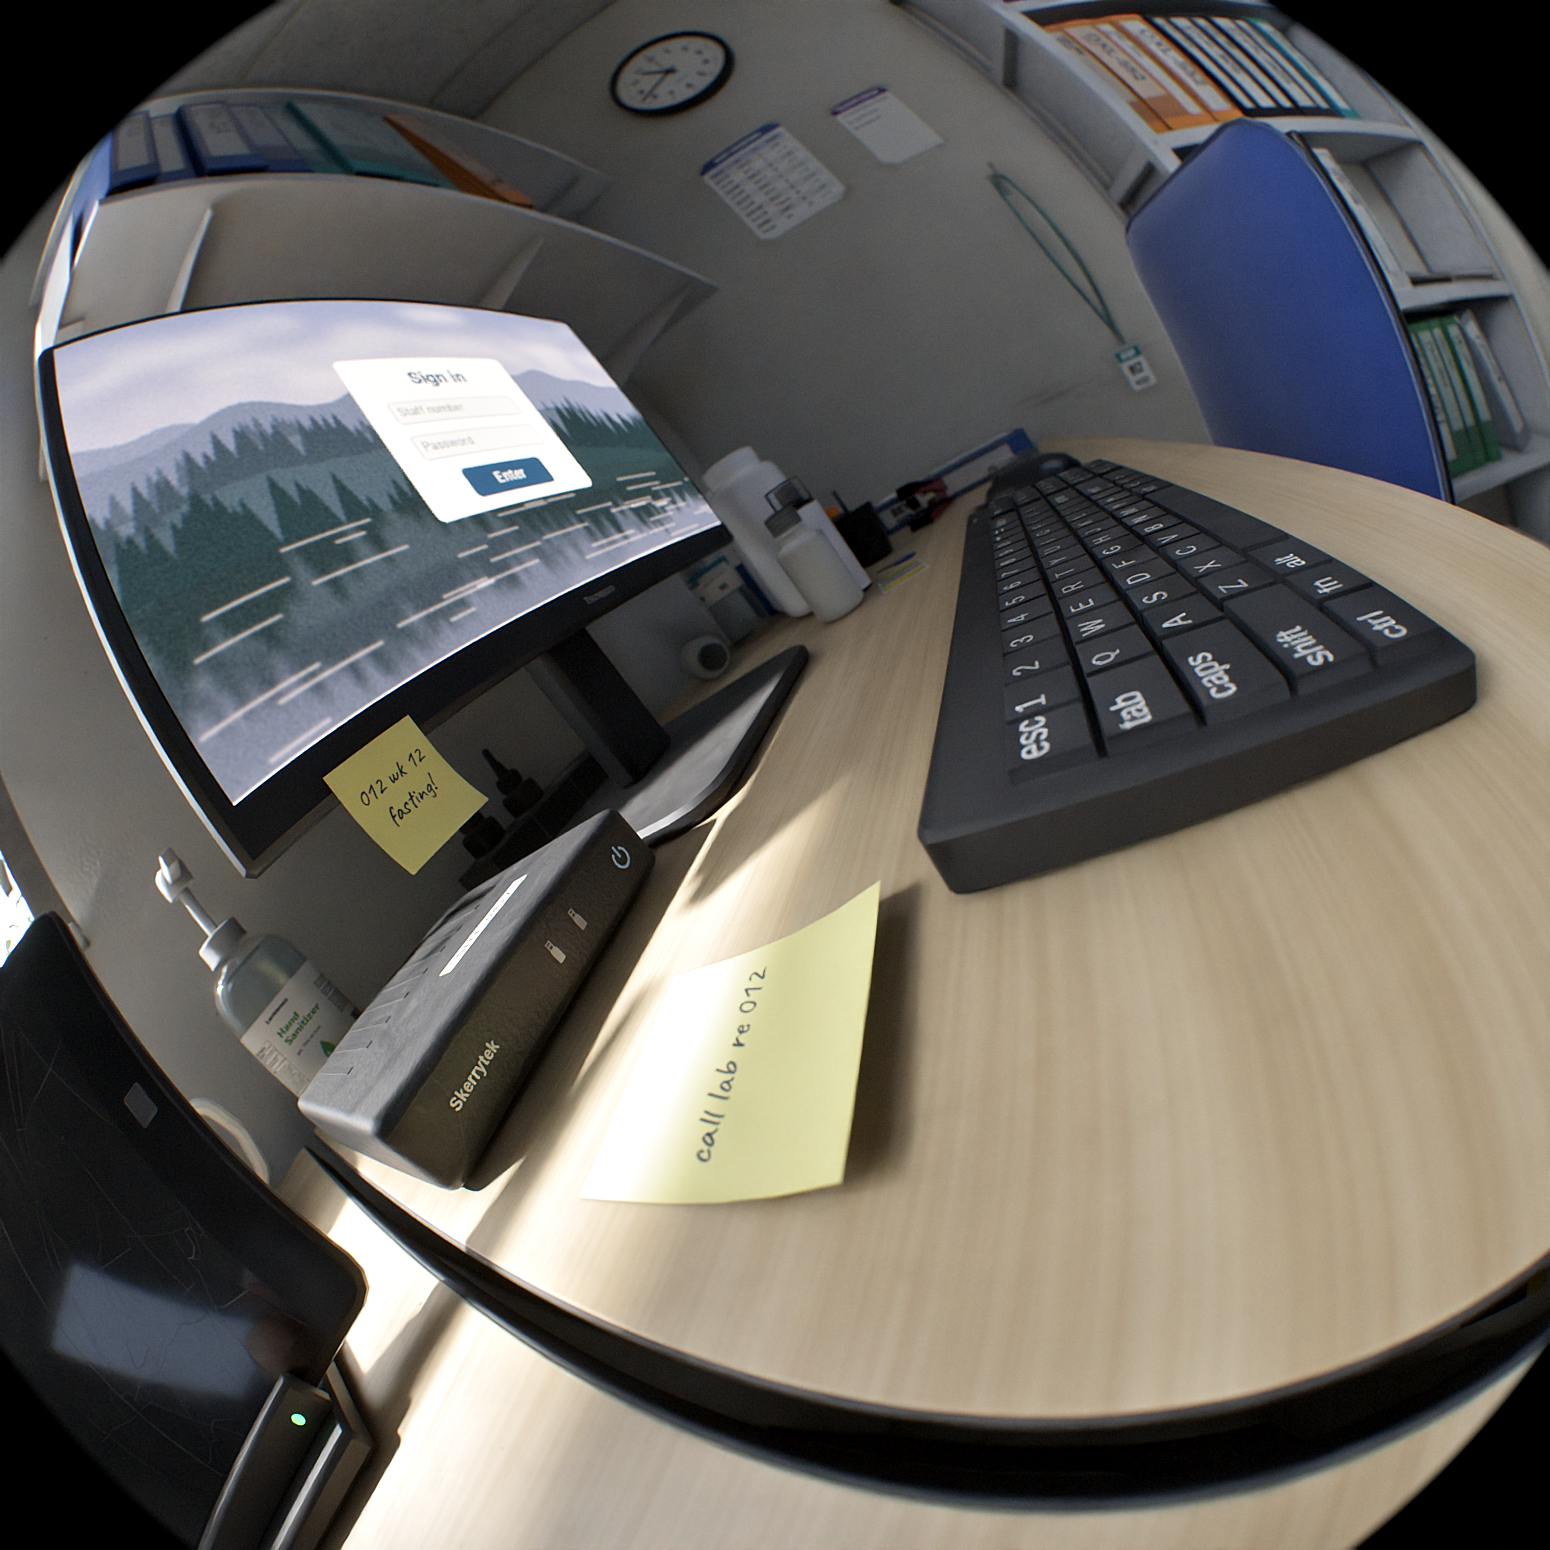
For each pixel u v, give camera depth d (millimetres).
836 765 240
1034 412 923
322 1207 182
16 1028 58
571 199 728
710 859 241
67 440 73
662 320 852
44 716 188
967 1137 81
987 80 446
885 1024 113
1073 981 92
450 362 297
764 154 695
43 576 178
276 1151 268
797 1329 66
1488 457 314
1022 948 107
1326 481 153
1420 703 61
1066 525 263
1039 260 719
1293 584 101
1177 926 85
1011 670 151
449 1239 127
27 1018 64
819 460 1116
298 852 369
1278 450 330
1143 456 372
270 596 169
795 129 640
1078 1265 53
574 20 375
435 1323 96
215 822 136
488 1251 114
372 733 198
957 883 124
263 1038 230
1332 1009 54
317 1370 69
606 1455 53
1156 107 261
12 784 157
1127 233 350
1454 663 54
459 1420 65
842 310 904
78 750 216
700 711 473
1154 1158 59
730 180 750
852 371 981
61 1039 72
